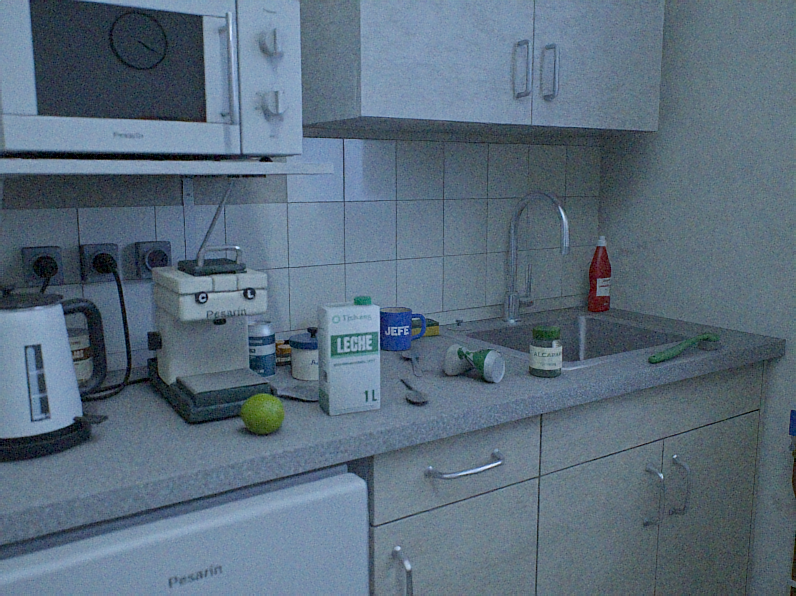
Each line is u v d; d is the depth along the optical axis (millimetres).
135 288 1541
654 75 1881
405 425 1202
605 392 1470
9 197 1393
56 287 1456
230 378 1271
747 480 1887
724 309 1972
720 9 1907
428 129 1788
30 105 1035
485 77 1582
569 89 1723
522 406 1346
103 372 1207
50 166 1037
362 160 1803
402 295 1921
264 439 1131
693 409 1714
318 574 1107
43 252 1402
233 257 1652
